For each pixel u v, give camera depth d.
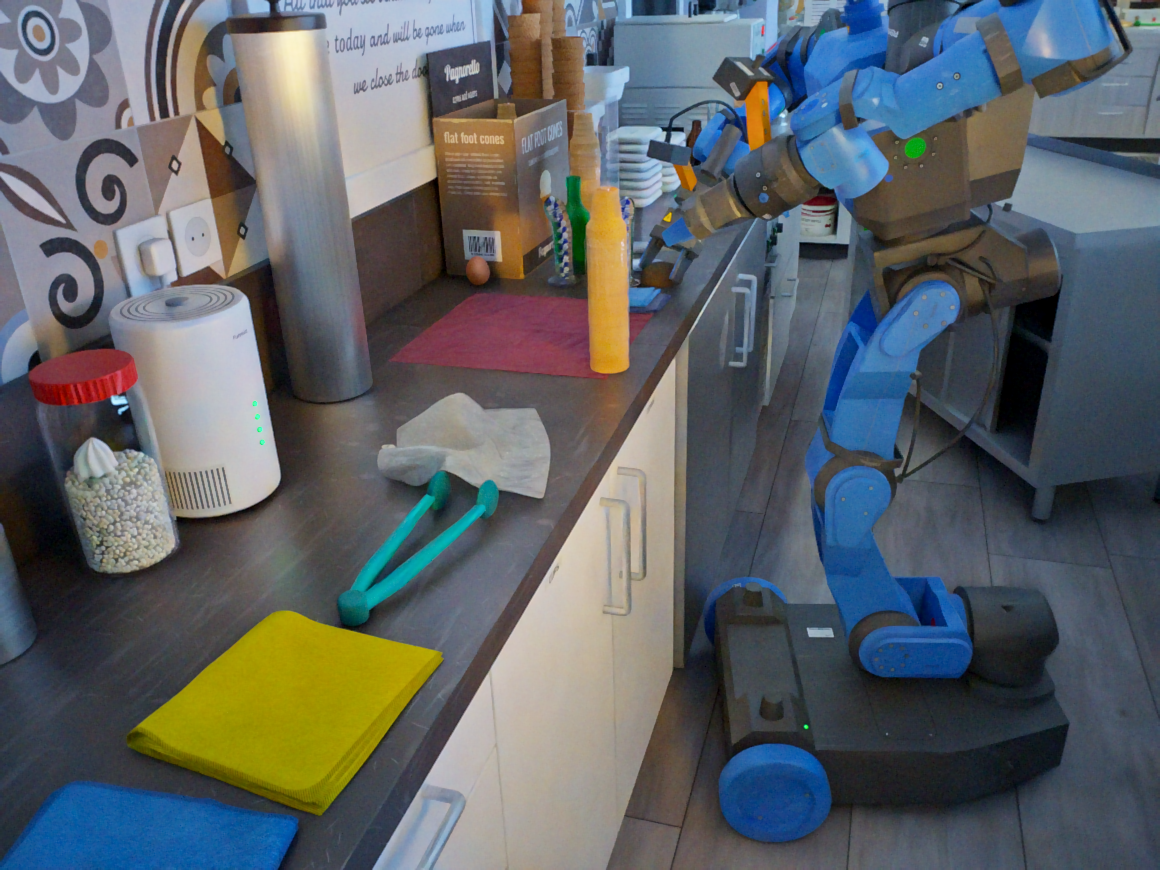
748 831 1.805
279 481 1.196
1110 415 2.613
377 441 1.288
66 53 1.062
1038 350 3.460
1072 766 1.964
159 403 1.048
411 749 0.779
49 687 0.862
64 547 1.074
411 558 0.984
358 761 0.764
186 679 0.866
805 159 1.173
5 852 0.700
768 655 2.005
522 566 1.010
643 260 1.889
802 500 2.952
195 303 1.071
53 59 1.046
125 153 1.157
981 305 1.595
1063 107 7.562
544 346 1.583
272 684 0.847
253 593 0.982
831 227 5.237
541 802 1.223
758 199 1.221
